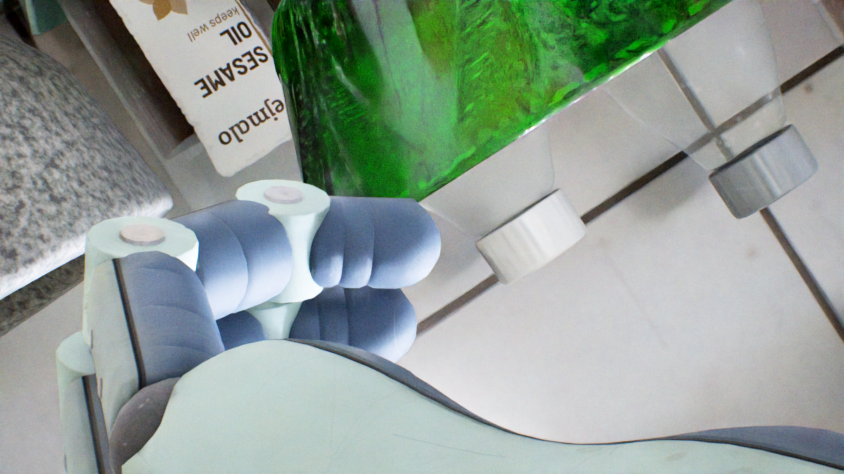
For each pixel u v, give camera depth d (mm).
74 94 461
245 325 250
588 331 755
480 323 748
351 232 245
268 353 189
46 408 719
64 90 457
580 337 754
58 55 731
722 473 167
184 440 187
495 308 750
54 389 720
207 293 232
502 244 662
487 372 747
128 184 451
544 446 179
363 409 183
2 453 715
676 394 759
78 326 723
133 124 733
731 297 766
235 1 643
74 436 224
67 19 708
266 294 242
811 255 772
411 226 247
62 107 450
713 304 764
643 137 765
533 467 175
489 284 751
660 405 757
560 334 753
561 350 753
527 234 659
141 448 192
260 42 643
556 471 174
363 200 250
